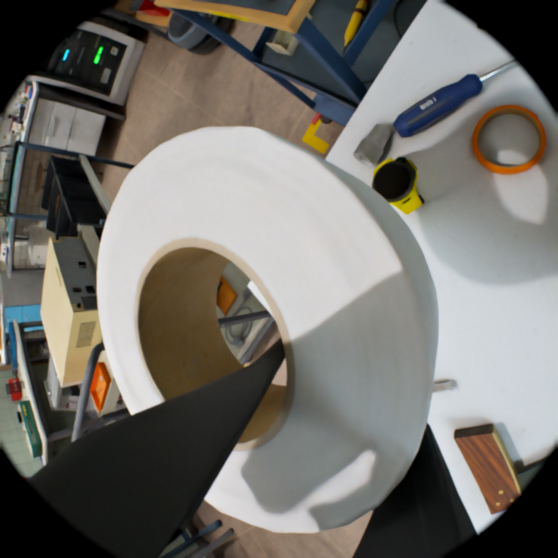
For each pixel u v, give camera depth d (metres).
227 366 0.156
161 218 0.104
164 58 1.982
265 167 0.077
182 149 0.093
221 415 0.055
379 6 0.369
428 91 0.296
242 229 0.085
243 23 1.451
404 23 0.537
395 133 0.323
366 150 0.316
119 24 2.197
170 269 0.123
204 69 1.672
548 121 0.223
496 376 0.268
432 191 0.302
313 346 0.078
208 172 0.088
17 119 1.951
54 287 0.841
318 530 0.086
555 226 0.232
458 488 0.288
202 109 1.688
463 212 0.284
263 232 0.081
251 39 1.417
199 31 1.426
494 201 0.265
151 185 0.103
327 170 0.068
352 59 0.418
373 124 0.339
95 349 0.629
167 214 0.102
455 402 0.293
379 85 0.330
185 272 0.134
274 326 1.389
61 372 0.849
